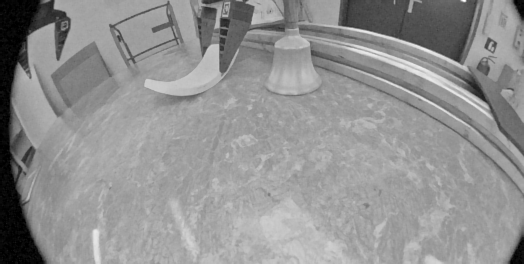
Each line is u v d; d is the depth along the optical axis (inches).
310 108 5.90
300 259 2.42
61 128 8.50
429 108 4.88
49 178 3.33
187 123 5.87
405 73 5.16
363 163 3.88
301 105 6.09
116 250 2.16
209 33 9.28
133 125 6.27
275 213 3.17
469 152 3.32
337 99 6.24
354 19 71.60
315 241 2.65
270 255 2.52
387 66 5.69
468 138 3.64
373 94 6.39
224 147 4.75
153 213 3.13
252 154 4.47
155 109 7.13
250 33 12.84
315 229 2.83
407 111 5.34
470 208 2.07
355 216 2.90
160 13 52.45
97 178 3.85
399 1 47.53
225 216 3.16
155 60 18.64
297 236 2.76
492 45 19.23
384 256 2.14
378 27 64.21
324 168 3.92
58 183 3.27
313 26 15.39
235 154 4.51
